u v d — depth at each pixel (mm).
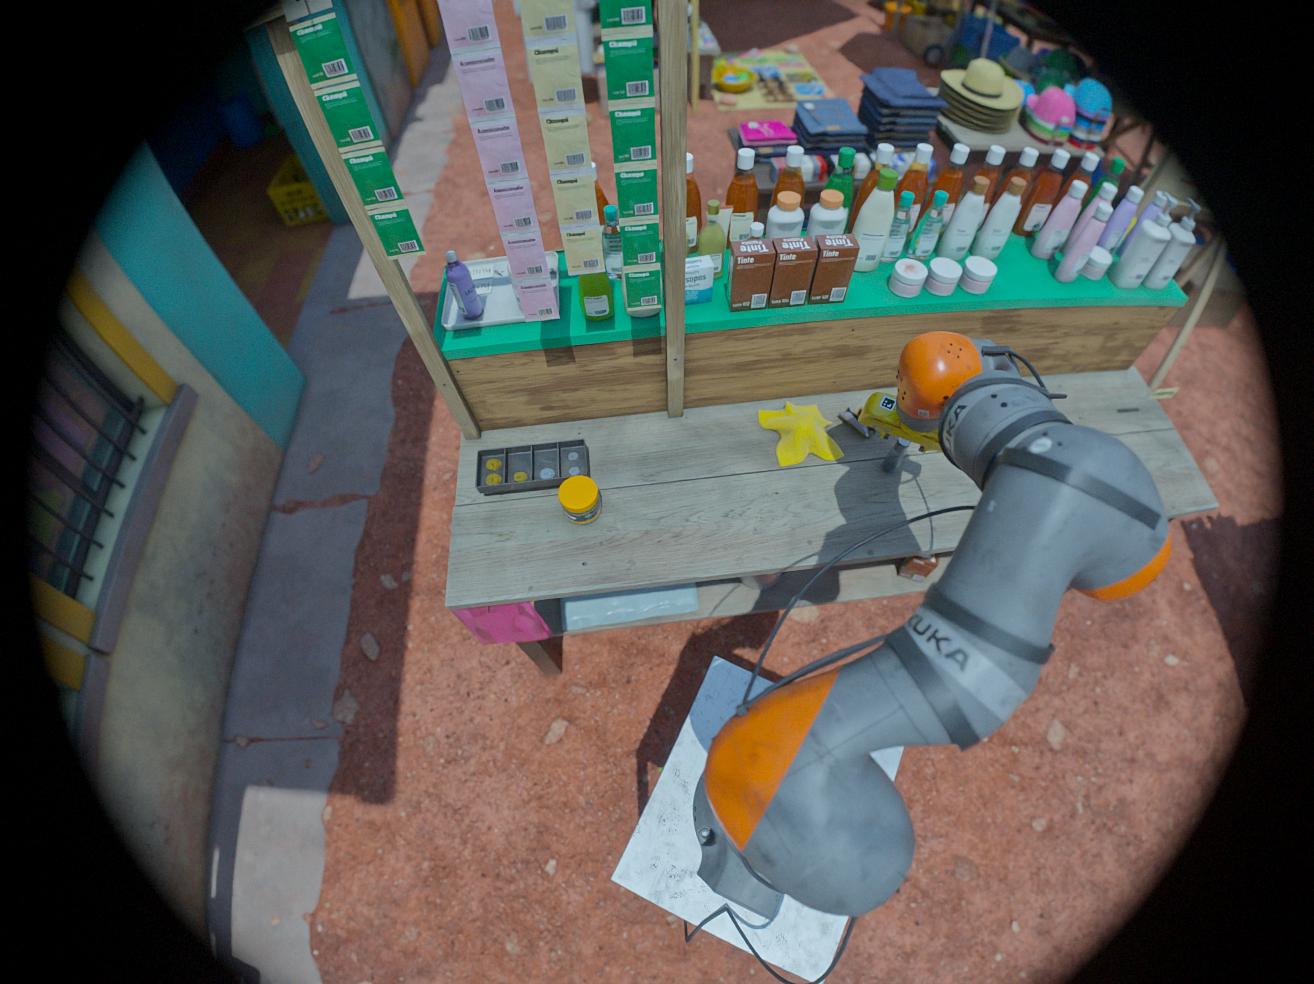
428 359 1042
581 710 1704
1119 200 2663
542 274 867
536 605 1631
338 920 1406
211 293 1829
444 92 4078
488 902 1439
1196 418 2195
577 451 1203
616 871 837
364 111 615
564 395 1207
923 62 4184
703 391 1245
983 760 1573
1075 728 1597
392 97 3624
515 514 1167
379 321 2652
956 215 1060
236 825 1530
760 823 507
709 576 1082
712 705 964
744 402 1296
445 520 2069
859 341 1158
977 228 1167
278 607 1903
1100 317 1143
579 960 1362
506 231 794
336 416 2349
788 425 1208
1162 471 1162
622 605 1589
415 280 2807
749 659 1765
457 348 1056
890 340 1163
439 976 1339
